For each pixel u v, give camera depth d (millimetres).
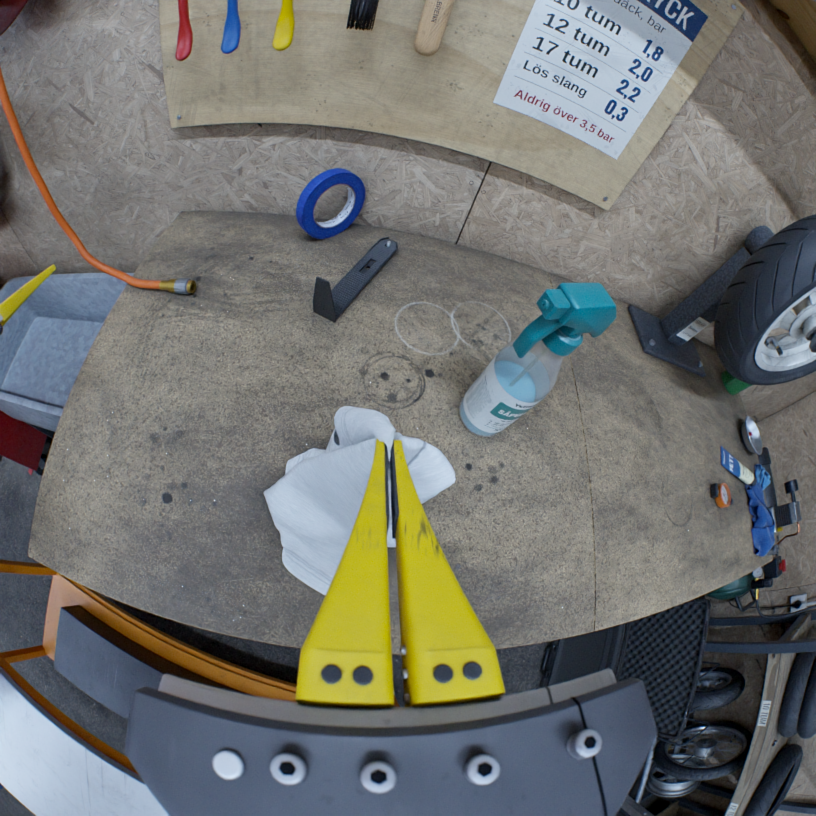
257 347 385
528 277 567
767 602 806
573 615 332
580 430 447
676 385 565
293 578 292
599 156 347
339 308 427
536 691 56
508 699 55
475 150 378
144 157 343
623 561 375
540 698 54
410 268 501
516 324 503
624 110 267
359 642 61
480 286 521
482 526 358
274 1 163
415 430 388
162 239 425
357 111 329
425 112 330
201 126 323
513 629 313
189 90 253
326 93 301
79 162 295
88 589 631
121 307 359
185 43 166
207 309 391
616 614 341
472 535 351
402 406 397
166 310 376
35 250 435
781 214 295
